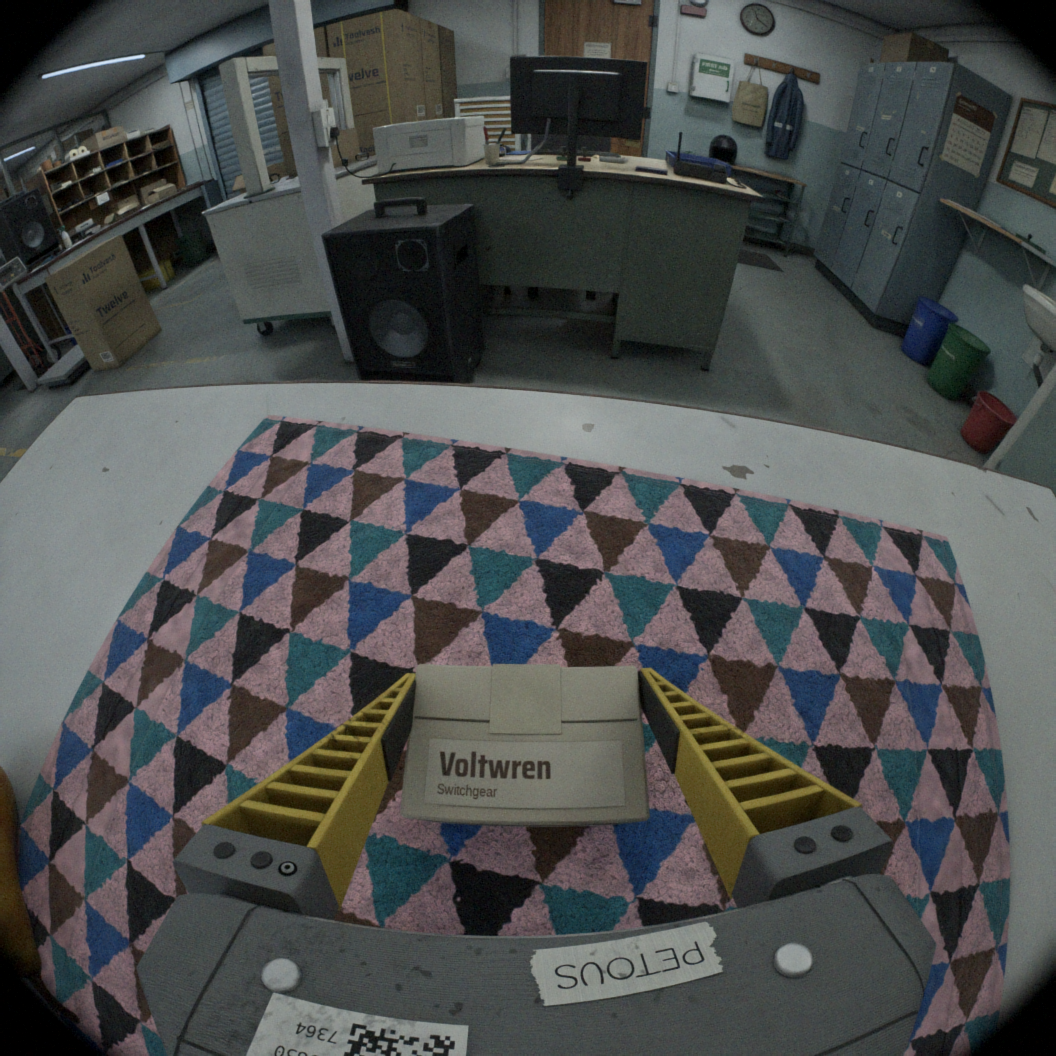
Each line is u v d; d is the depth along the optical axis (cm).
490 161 128.1
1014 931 8.4
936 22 98.8
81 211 218.3
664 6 183.9
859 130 189.3
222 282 281.6
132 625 19.7
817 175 263.7
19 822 11.2
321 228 130.3
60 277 147.7
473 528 24.4
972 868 11.2
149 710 16.8
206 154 278.6
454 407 32.0
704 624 20.7
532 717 14.2
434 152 121.9
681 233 130.9
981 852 11.6
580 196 126.6
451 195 130.4
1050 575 21.9
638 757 13.3
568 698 14.6
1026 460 105.1
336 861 7.1
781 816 7.6
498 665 15.3
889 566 22.6
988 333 157.5
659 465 28.2
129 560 23.0
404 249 115.6
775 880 5.6
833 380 177.4
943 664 18.3
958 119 109.5
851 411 162.2
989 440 143.4
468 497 25.8
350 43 152.5
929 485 27.8
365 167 173.5
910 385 183.1
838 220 244.2
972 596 21.3
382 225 111.5
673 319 157.9
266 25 178.6
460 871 13.9
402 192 130.0
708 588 22.0
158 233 326.0
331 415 31.8
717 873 13.6
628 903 13.1
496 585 22.1
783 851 6.1
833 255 259.5
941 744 15.6
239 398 34.1
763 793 8.4
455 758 13.3
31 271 178.6
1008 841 11.4
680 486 26.5
